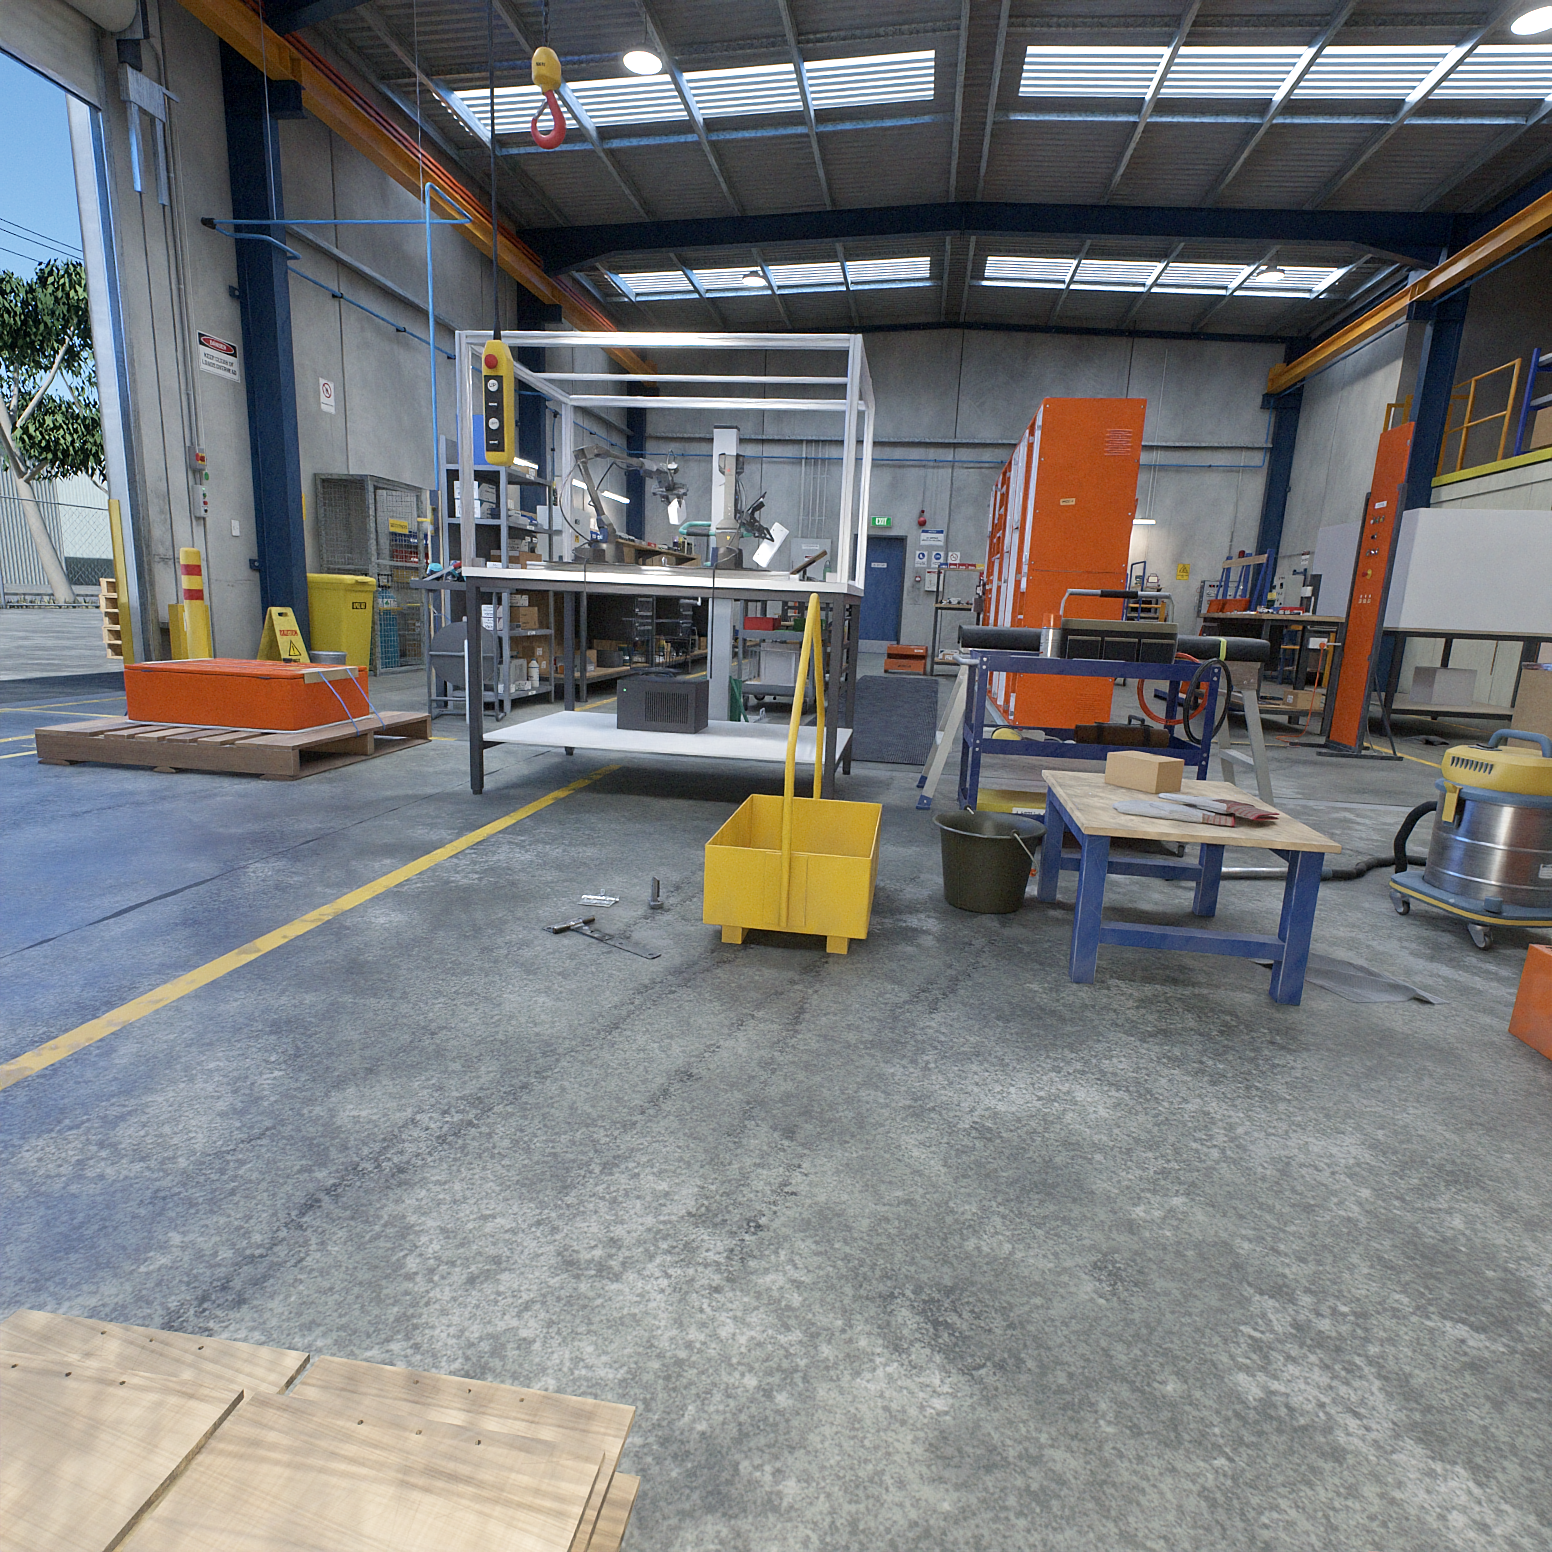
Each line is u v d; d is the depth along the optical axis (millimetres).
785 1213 1264
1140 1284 1163
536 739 3746
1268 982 2158
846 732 4369
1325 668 12644
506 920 2332
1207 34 7652
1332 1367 1052
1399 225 10153
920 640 16140
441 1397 813
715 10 7546
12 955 2000
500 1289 1106
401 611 9076
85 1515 665
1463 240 10094
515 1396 817
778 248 12455
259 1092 1507
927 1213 1277
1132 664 3124
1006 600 7146
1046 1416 968
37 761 4002
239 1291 1089
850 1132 1463
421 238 9436
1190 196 10446
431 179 8695
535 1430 785
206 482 6869
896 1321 1084
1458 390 11407
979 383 15236
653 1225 1228
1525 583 6842
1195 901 2643
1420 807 2821
